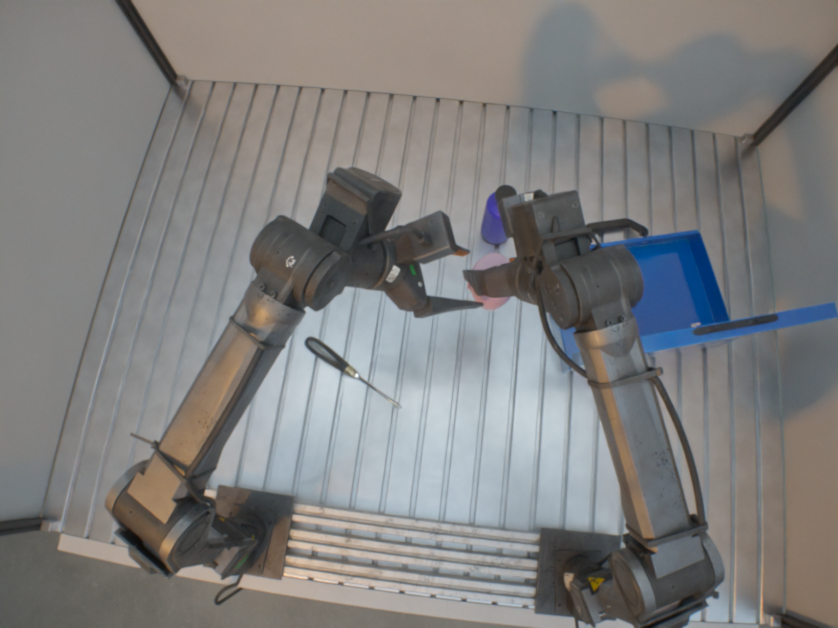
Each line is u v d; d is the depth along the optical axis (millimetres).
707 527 406
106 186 953
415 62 1006
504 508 871
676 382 921
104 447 889
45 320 834
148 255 997
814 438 807
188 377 926
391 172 1048
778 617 784
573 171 1048
